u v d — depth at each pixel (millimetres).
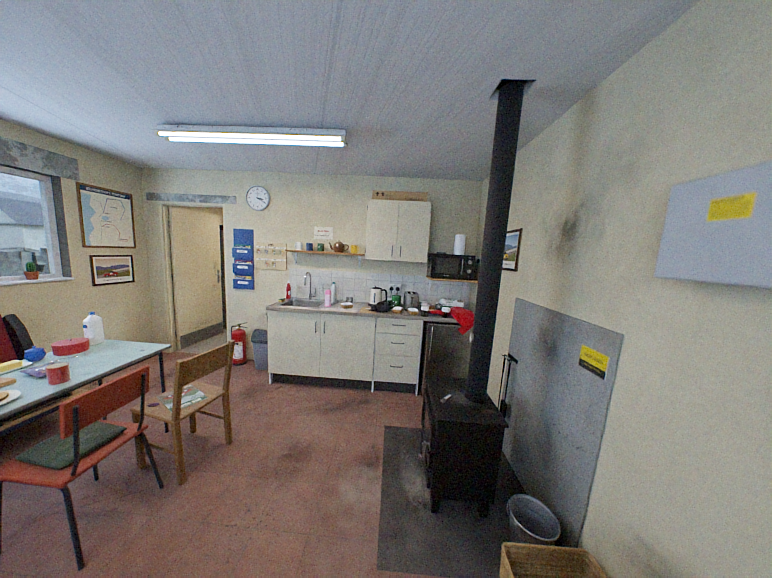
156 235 3190
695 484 756
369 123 1755
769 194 564
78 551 1100
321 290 3160
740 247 609
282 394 2597
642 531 900
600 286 1164
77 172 2458
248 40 1096
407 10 923
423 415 1795
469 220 2965
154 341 3403
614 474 1028
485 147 2024
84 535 1245
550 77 1215
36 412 1798
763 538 609
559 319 1415
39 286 2240
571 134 1424
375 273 3094
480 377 1502
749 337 662
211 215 3893
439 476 1411
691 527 757
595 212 1219
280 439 1979
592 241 1228
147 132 2078
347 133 1894
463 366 2590
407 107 1538
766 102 652
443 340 2561
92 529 1274
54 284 2343
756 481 629
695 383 776
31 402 1165
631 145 1045
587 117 1307
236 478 1620
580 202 1324
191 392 1777
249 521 1367
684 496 782
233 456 1790
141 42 1132
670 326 858
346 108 1586
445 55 1122
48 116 1871
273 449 1876
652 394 902
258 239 3128
